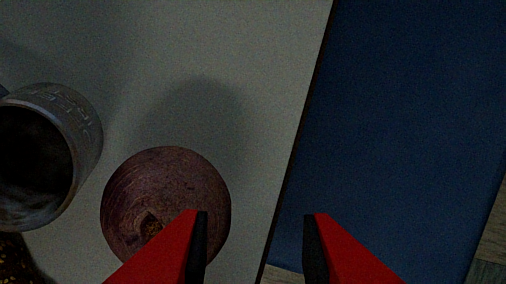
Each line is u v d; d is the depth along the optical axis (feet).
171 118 1.884
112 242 1.704
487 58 2.743
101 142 1.849
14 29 1.838
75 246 1.950
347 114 2.782
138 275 0.371
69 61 1.854
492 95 2.771
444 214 2.861
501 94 2.770
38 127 1.864
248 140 1.896
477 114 2.784
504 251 4.534
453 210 2.858
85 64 1.856
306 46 1.849
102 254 1.955
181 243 0.430
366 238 2.879
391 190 2.841
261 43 1.848
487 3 2.704
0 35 1.841
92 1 1.826
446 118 2.787
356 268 0.393
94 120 1.813
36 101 1.592
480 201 2.851
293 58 1.855
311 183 2.834
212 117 1.884
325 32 1.845
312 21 1.837
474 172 2.829
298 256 2.892
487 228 4.505
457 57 2.742
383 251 2.889
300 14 1.834
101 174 1.912
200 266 0.441
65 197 1.691
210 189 1.701
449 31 2.723
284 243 2.881
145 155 1.720
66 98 1.740
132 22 1.836
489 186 2.840
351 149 2.809
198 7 1.829
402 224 2.868
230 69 1.860
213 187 1.711
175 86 1.868
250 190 1.922
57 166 1.884
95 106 1.877
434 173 2.829
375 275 0.383
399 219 2.864
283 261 2.898
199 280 0.435
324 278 0.413
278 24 1.839
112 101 1.875
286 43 1.848
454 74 2.754
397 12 2.709
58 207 1.616
